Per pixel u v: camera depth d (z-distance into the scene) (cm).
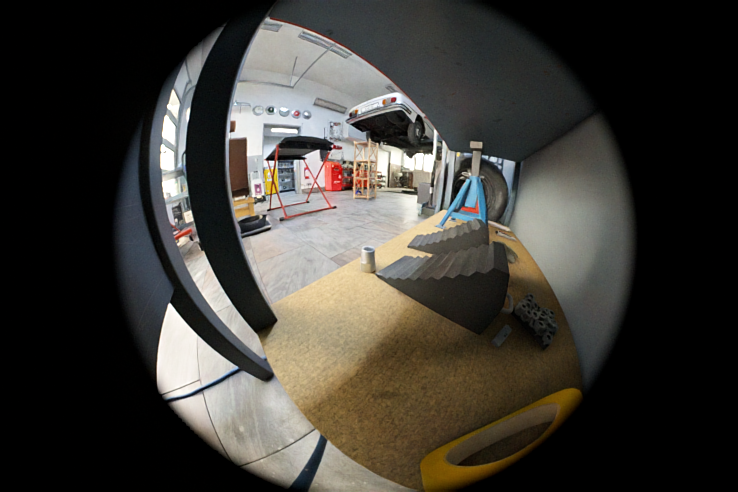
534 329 9.5
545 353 5.8
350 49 10.1
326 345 12.6
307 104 277.7
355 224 120.7
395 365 10.9
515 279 22.0
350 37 6.9
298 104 258.2
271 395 13.2
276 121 240.2
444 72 13.5
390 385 8.9
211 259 7.2
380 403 7.2
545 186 26.7
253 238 85.9
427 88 20.8
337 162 427.4
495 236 48.5
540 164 28.5
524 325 11.3
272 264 59.3
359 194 282.7
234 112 140.5
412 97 26.4
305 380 8.4
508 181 81.8
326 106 317.5
